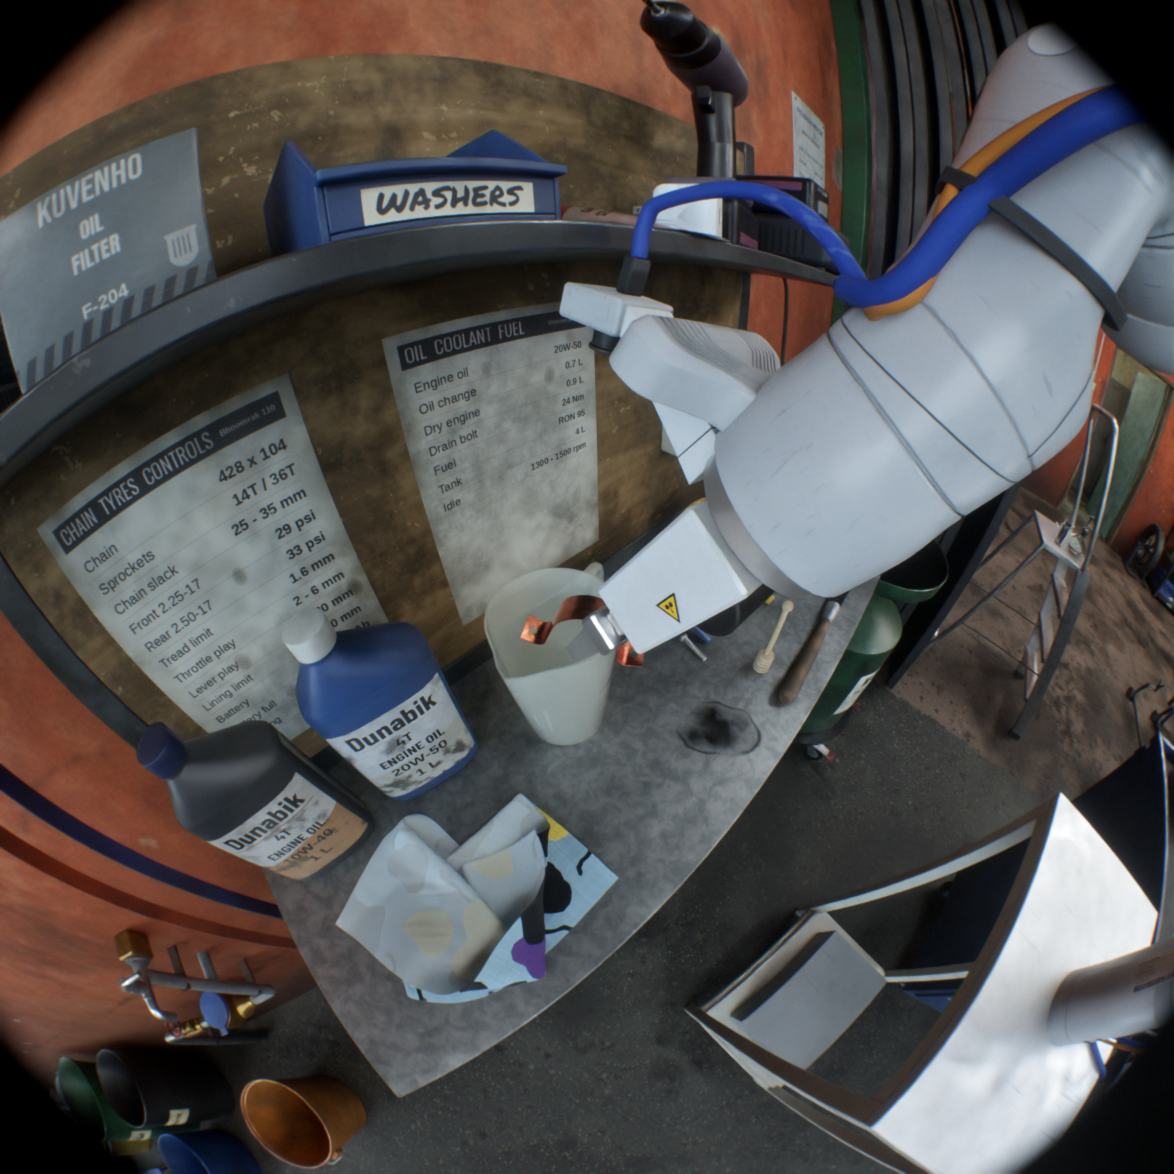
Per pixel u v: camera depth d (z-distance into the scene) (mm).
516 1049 612
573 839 333
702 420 139
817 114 399
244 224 129
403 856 309
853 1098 108
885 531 89
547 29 143
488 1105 466
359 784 371
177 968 255
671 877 301
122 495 152
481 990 227
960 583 959
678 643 498
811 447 91
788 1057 408
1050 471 2361
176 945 290
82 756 175
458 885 288
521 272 280
